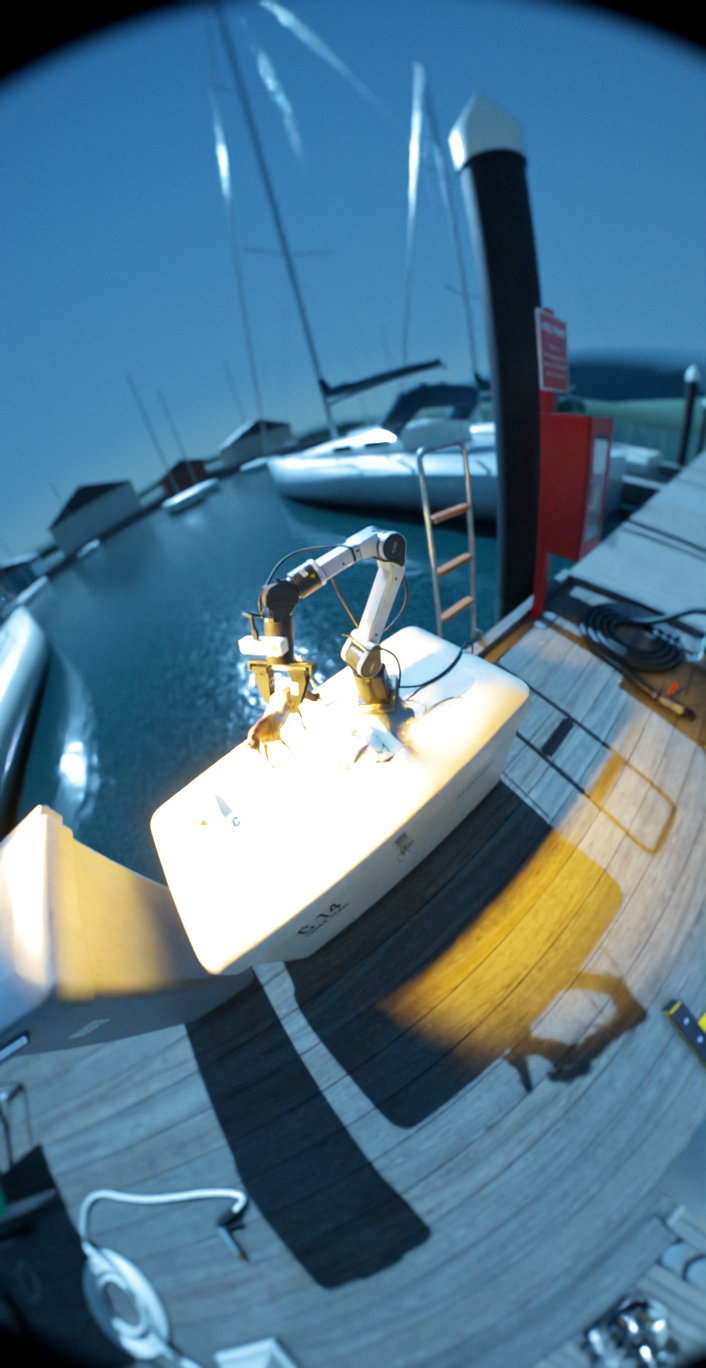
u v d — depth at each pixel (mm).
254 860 631
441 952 898
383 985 850
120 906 575
